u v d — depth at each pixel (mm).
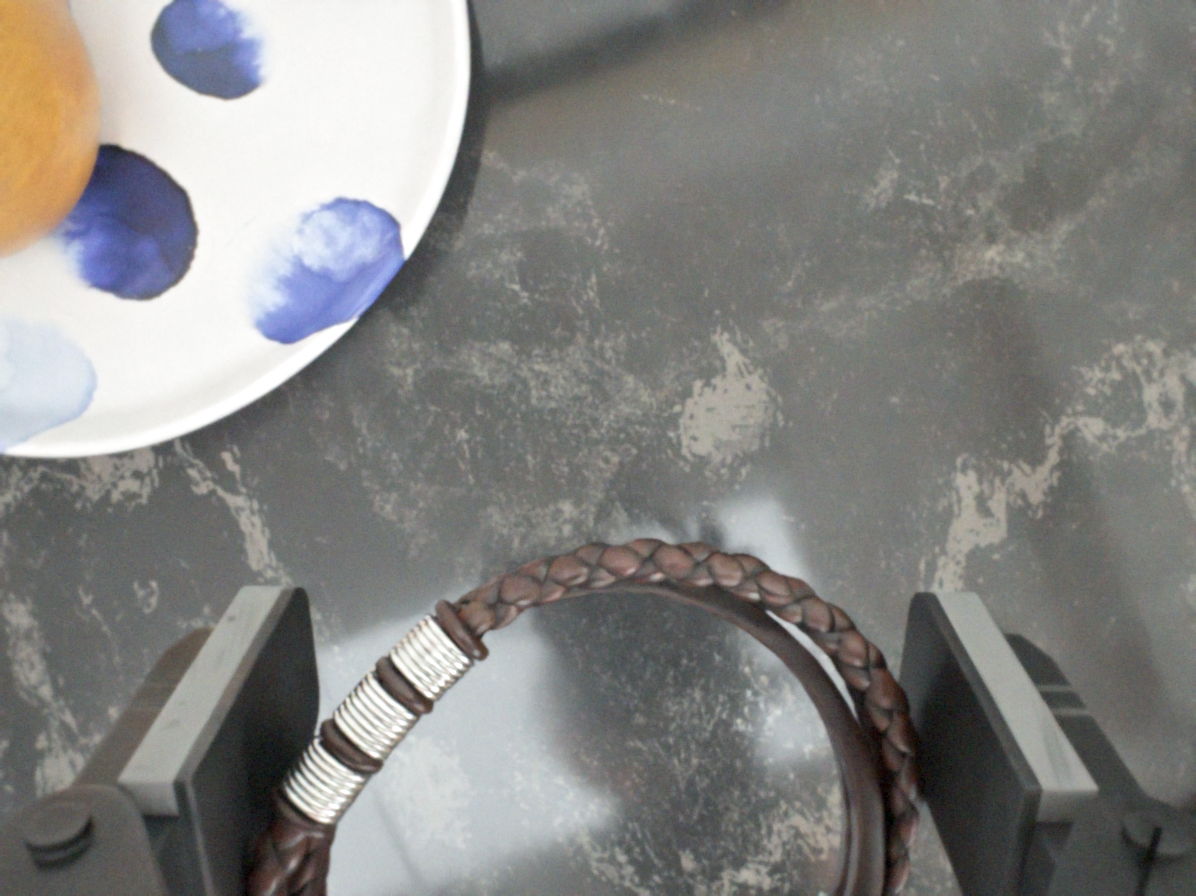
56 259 293
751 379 298
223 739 101
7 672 298
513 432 298
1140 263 298
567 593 119
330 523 298
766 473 297
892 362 298
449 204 300
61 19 265
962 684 109
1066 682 114
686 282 299
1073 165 299
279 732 118
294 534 298
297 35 295
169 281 293
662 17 301
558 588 112
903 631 296
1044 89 300
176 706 102
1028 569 296
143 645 298
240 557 298
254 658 110
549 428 298
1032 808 94
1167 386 297
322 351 281
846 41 301
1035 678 114
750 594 113
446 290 300
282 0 295
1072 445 297
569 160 300
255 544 298
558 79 301
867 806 121
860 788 121
